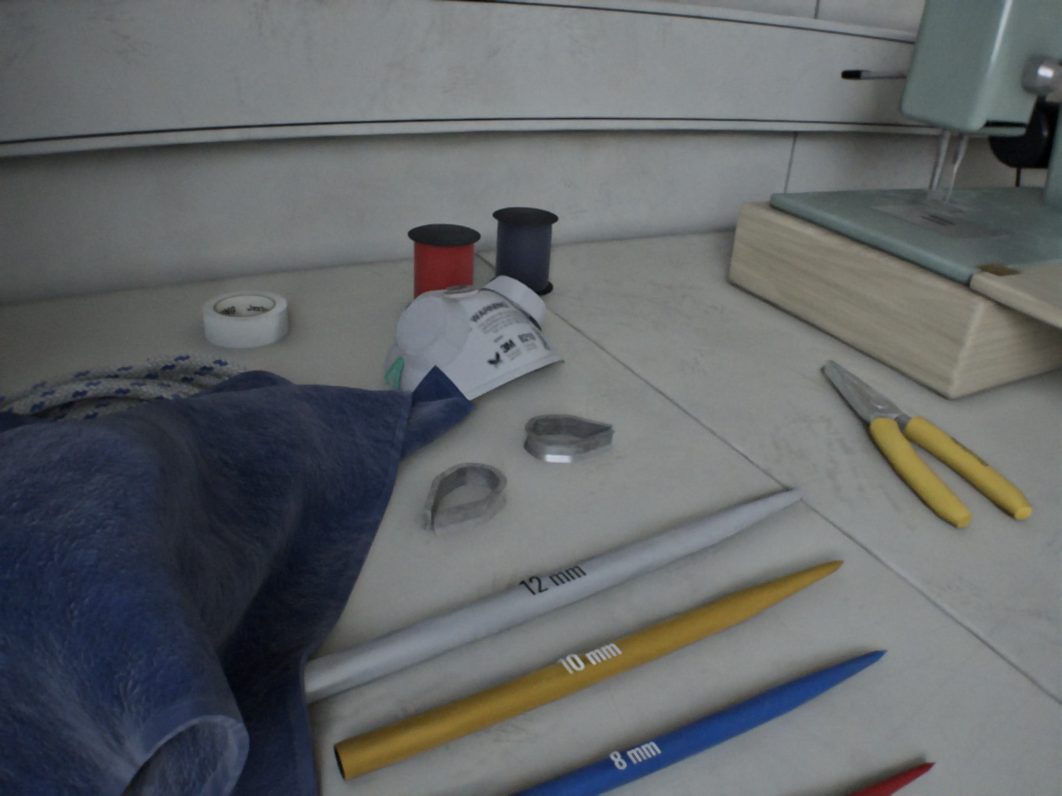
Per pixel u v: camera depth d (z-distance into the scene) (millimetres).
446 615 291
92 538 170
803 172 872
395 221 679
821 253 589
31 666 162
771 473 420
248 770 237
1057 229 635
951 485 418
